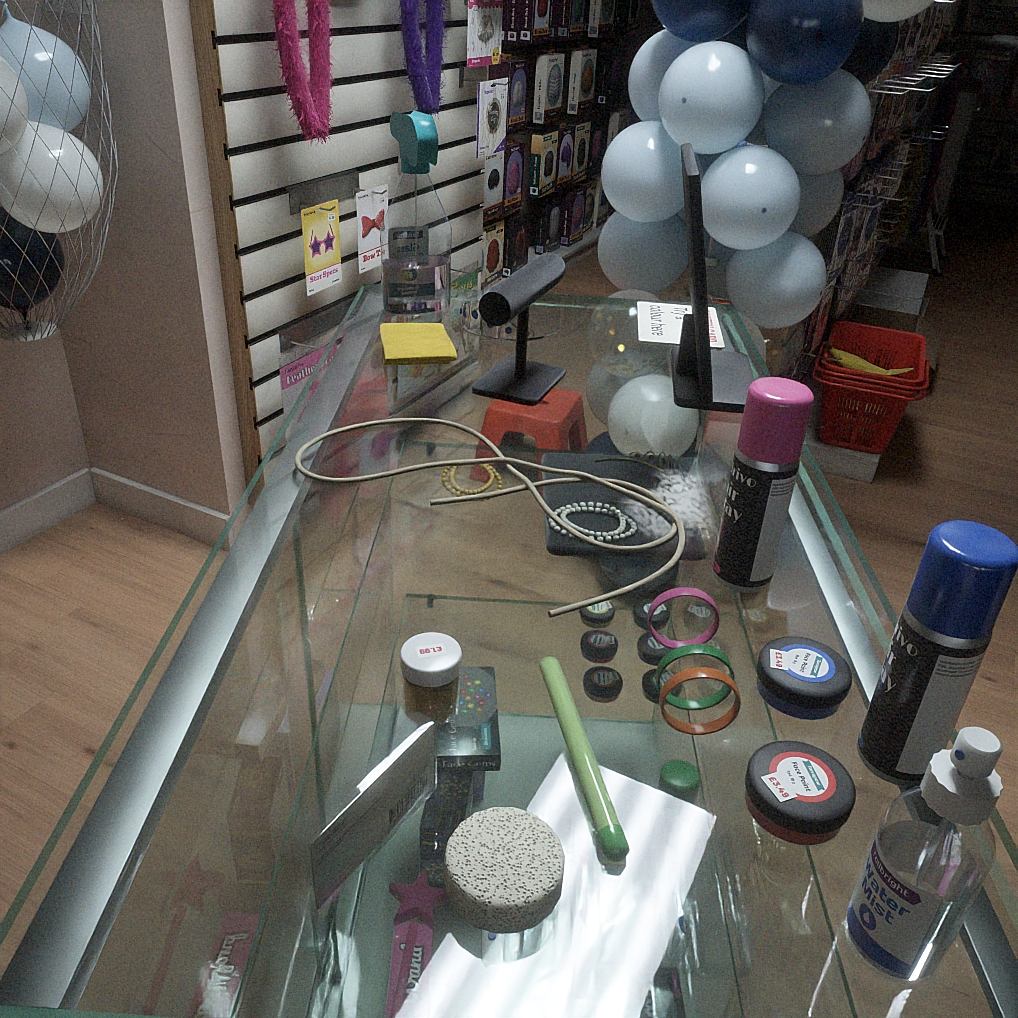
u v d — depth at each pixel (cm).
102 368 217.4
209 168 183.4
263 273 197.4
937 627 46.7
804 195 183.8
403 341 103.0
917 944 40.1
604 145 487.6
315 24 176.0
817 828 47.3
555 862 44.0
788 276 177.9
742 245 174.3
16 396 212.7
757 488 63.0
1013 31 569.7
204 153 181.7
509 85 343.7
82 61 177.8
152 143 179.0
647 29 497.2
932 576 46.1
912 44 252.6
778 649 58.5
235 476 217.8
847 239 242.3
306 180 201.6
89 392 223.9
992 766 36.4
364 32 205.3
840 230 234.3
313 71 180.4
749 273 180.9
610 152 182.3
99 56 175.3
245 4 172.1
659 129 178.5
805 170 174.1
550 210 417.5
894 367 290.0
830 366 257.8
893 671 49.8
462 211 269.5
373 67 211.7
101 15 170.7
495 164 351.3
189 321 196.5
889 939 40.7
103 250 181.4
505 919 42.4
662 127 179.1
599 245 202.1
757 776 49.3
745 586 67.1
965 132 464.9
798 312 182.4
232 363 205.4
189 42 170.8
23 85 153.7
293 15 171.5
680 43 178.7
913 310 365.6
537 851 44.5
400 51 219.2
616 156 180.4
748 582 66.9
